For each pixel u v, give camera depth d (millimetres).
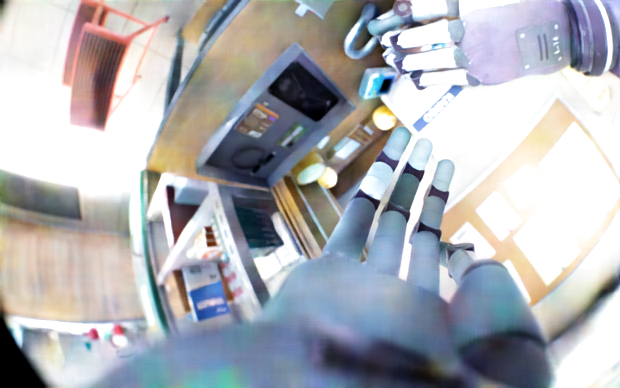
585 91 374
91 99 341
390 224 108
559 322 283
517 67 107
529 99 494
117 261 1064
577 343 149
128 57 610
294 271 51
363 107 531
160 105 903
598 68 61
